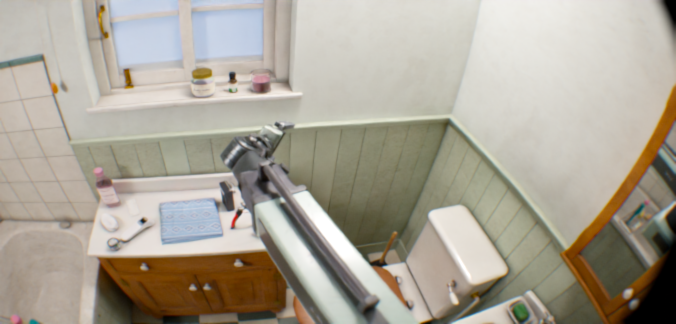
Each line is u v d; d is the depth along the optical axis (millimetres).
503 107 1099
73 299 1393
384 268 1452
